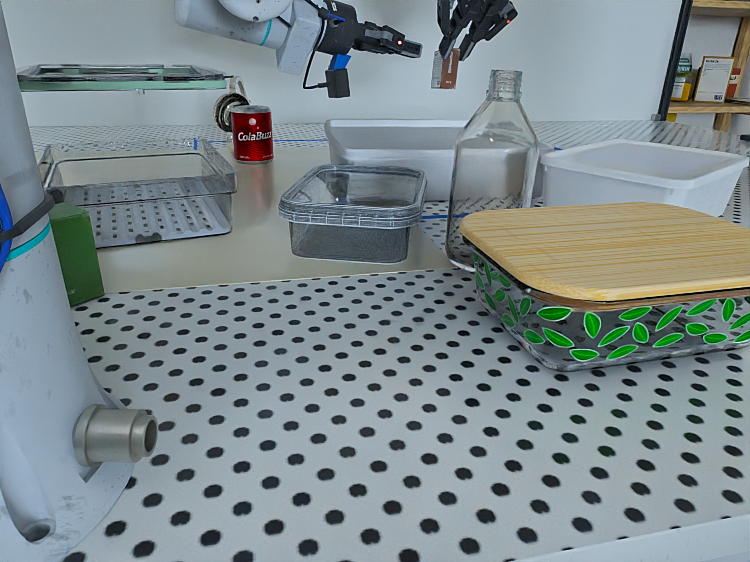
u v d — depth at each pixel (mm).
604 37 1486
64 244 405
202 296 447
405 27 1361
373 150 685
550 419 308
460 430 298
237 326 401
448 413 311
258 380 338
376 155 686
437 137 861
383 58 1378
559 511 247
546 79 1496
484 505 250
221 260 517
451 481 263
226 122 1022
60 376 229
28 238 208
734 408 321
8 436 207
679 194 548
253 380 338
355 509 246
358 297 451
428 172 710
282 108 1371
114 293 449
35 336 213
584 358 331
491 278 381
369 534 234
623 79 1547
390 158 689
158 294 448
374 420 304
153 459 273
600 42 1489
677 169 602
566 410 316
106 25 1218
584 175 608
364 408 314
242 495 252
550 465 274
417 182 597
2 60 193
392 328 403
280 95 1358
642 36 1509
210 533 232
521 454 281
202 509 244
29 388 212
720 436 297
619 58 1520
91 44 1226
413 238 586
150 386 330
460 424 302
